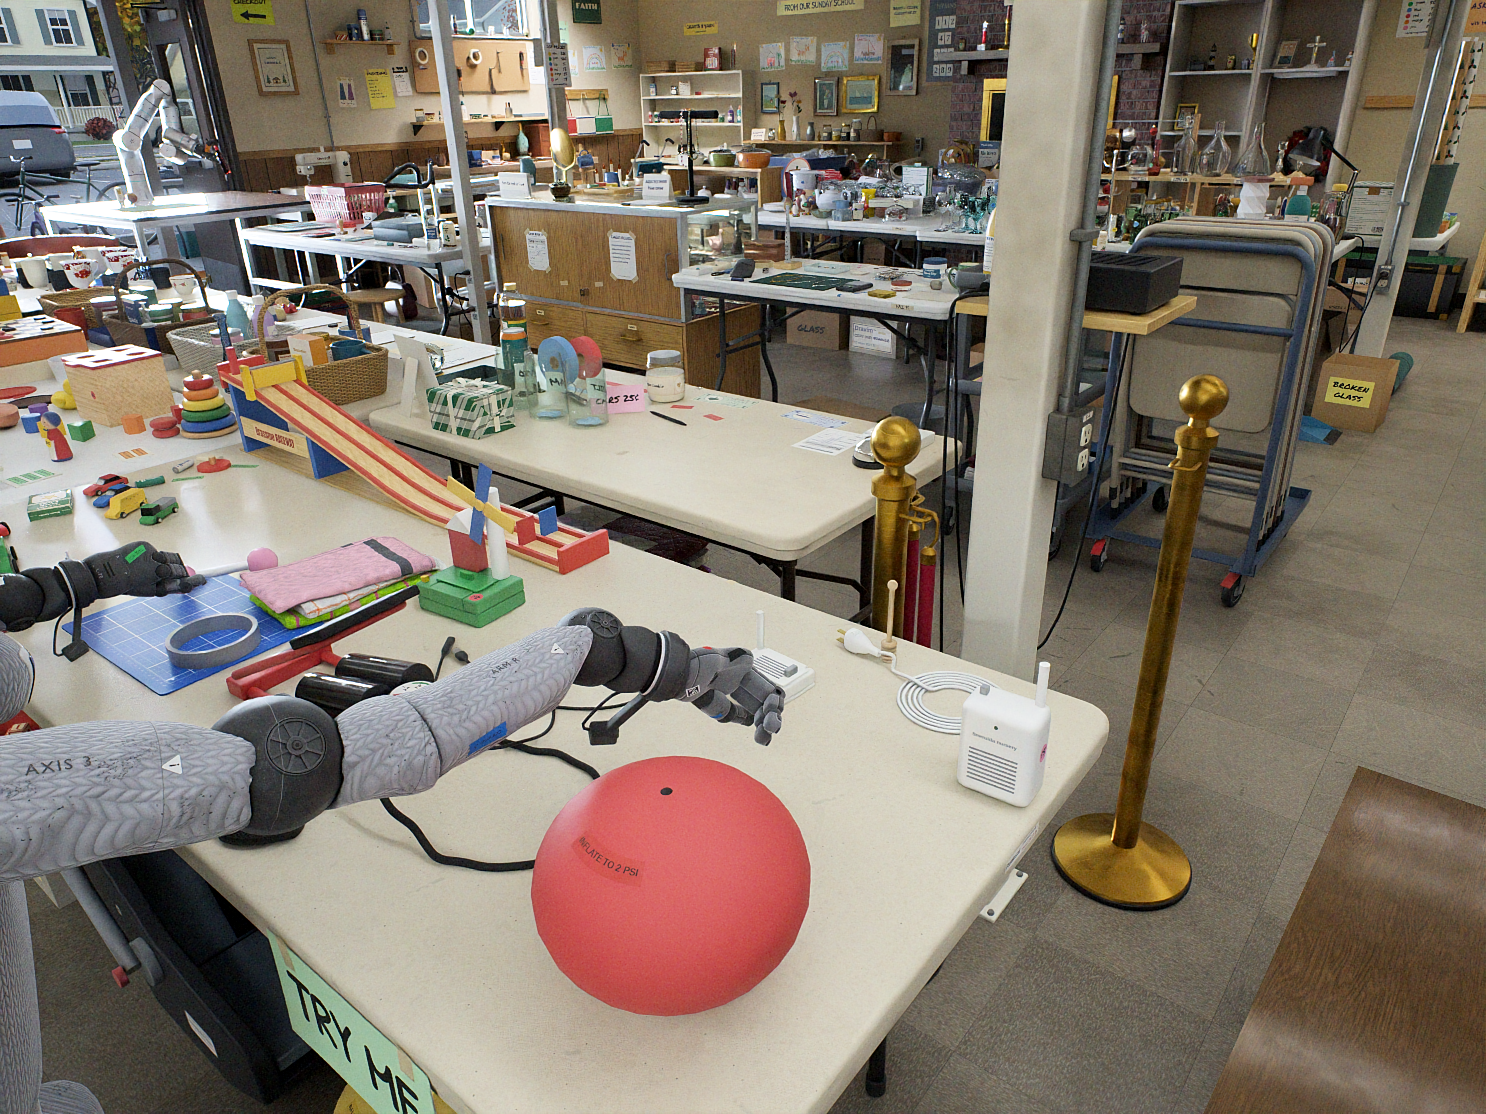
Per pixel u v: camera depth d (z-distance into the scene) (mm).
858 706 1149
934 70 8047
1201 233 2572
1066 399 1446
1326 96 6496
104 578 1286
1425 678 2516
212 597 1434
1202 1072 1532
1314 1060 1053
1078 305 1391
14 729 2324
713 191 6639
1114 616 2845
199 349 2509
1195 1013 1629
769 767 1049
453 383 2127
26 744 559
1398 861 1317
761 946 690
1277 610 2855
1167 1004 1646
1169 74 6708
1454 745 2263
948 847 933
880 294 3367
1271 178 4087
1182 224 2641
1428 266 6107
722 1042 747
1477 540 3251
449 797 1016
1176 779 2175
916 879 896
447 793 1022
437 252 4621
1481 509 3481
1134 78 6913
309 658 1247
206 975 1676
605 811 727
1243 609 2865
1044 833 2028
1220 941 1764
